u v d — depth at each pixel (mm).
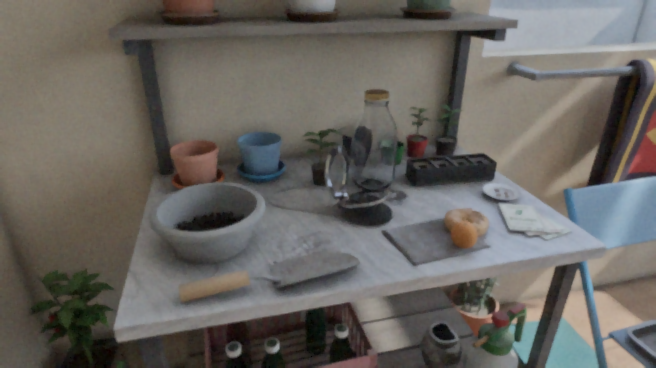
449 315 1392
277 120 1180
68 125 1054
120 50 1011
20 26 942
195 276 749
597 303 1765
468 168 1068
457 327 1345
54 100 1022
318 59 1135
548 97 1369
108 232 1201
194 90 1091
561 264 826
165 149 1097
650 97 1274
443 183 1073
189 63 1061
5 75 975
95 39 988
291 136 1211
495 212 953
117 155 1115
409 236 858
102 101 1049
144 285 727
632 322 1669
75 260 1213
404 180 1100
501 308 1737
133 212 1193
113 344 1304
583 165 1534
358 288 724
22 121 1025
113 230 1202
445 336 1191
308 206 975
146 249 822
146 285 727
